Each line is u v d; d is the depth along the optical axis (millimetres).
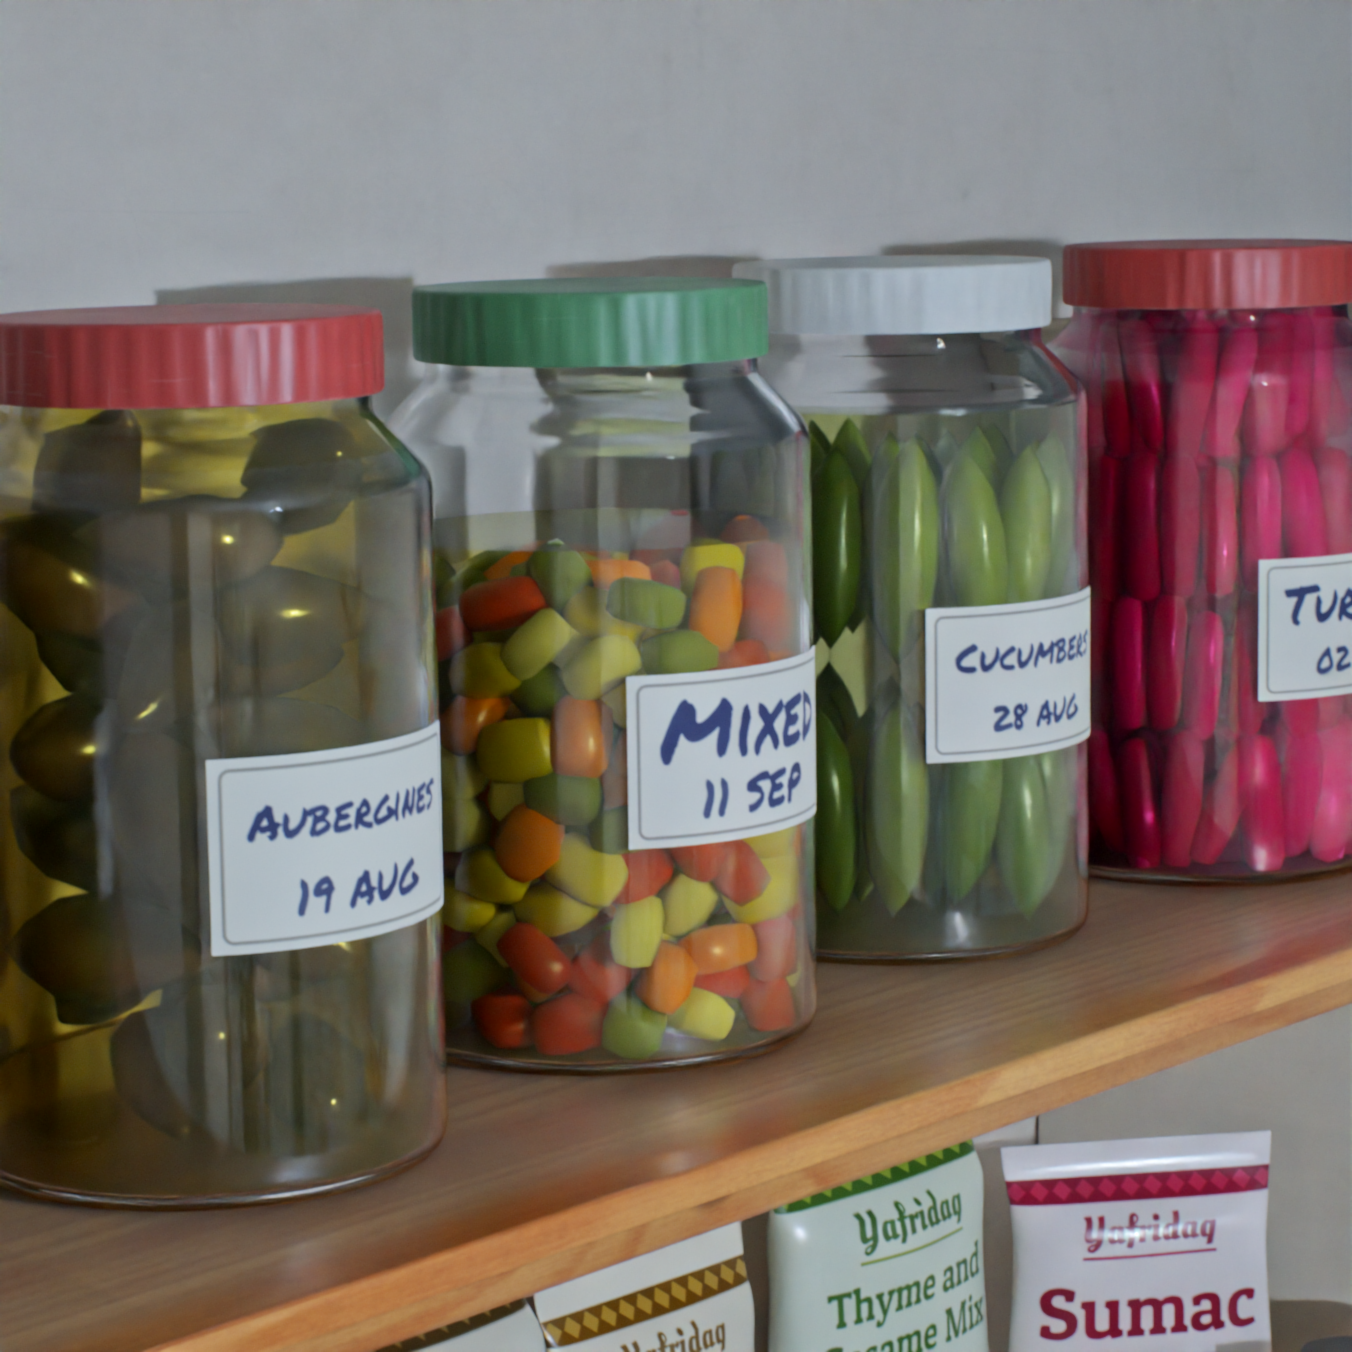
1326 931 1371
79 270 1252
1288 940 1357
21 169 1231
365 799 1038
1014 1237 1531
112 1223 1032
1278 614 1426
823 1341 1453
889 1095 1153
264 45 1306
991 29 1619
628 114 1449
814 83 1532
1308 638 1431
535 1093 1162
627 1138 1109
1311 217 1823
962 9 1603
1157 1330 1532
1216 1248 1534
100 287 1259
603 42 1436
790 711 1189
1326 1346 1481
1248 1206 1539
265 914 1025
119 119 1260
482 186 1392
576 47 1425
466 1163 1086
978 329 1305
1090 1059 1222
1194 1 1734
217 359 1017
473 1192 1056
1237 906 1416
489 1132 1118
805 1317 1450
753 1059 1199
